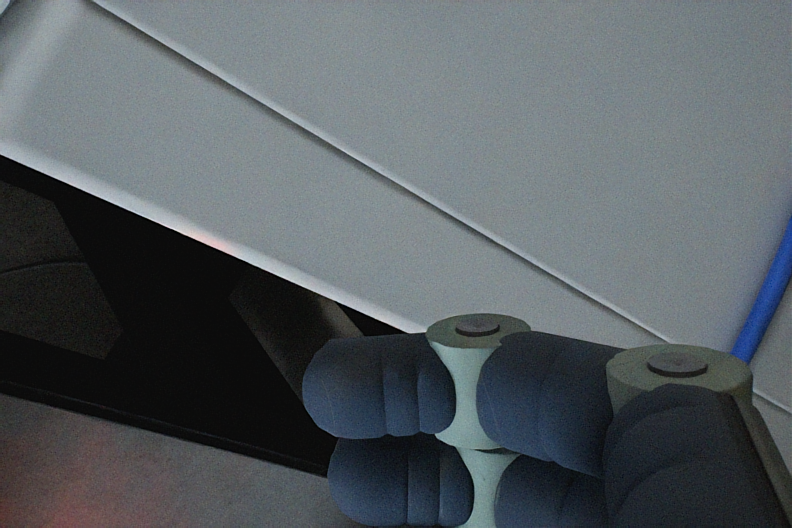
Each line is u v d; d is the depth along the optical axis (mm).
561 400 93
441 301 282
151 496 318
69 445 292
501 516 108
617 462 79
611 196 297
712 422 78
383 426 103
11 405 276
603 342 331
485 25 242
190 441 315
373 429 103
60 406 284
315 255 251
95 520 311
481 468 109
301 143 232
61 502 301
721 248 337
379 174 249
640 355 93
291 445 351
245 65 216
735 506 65
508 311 299
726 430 77
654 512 68
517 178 273
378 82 235
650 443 76
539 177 278
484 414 99
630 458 77
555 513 103
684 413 79
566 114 271
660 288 331
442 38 238
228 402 351
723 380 86
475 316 110
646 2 265
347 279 261
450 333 105
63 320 1163
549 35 254
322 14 219
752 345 363
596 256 307
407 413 102
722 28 284
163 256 823
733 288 352
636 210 305
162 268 792
